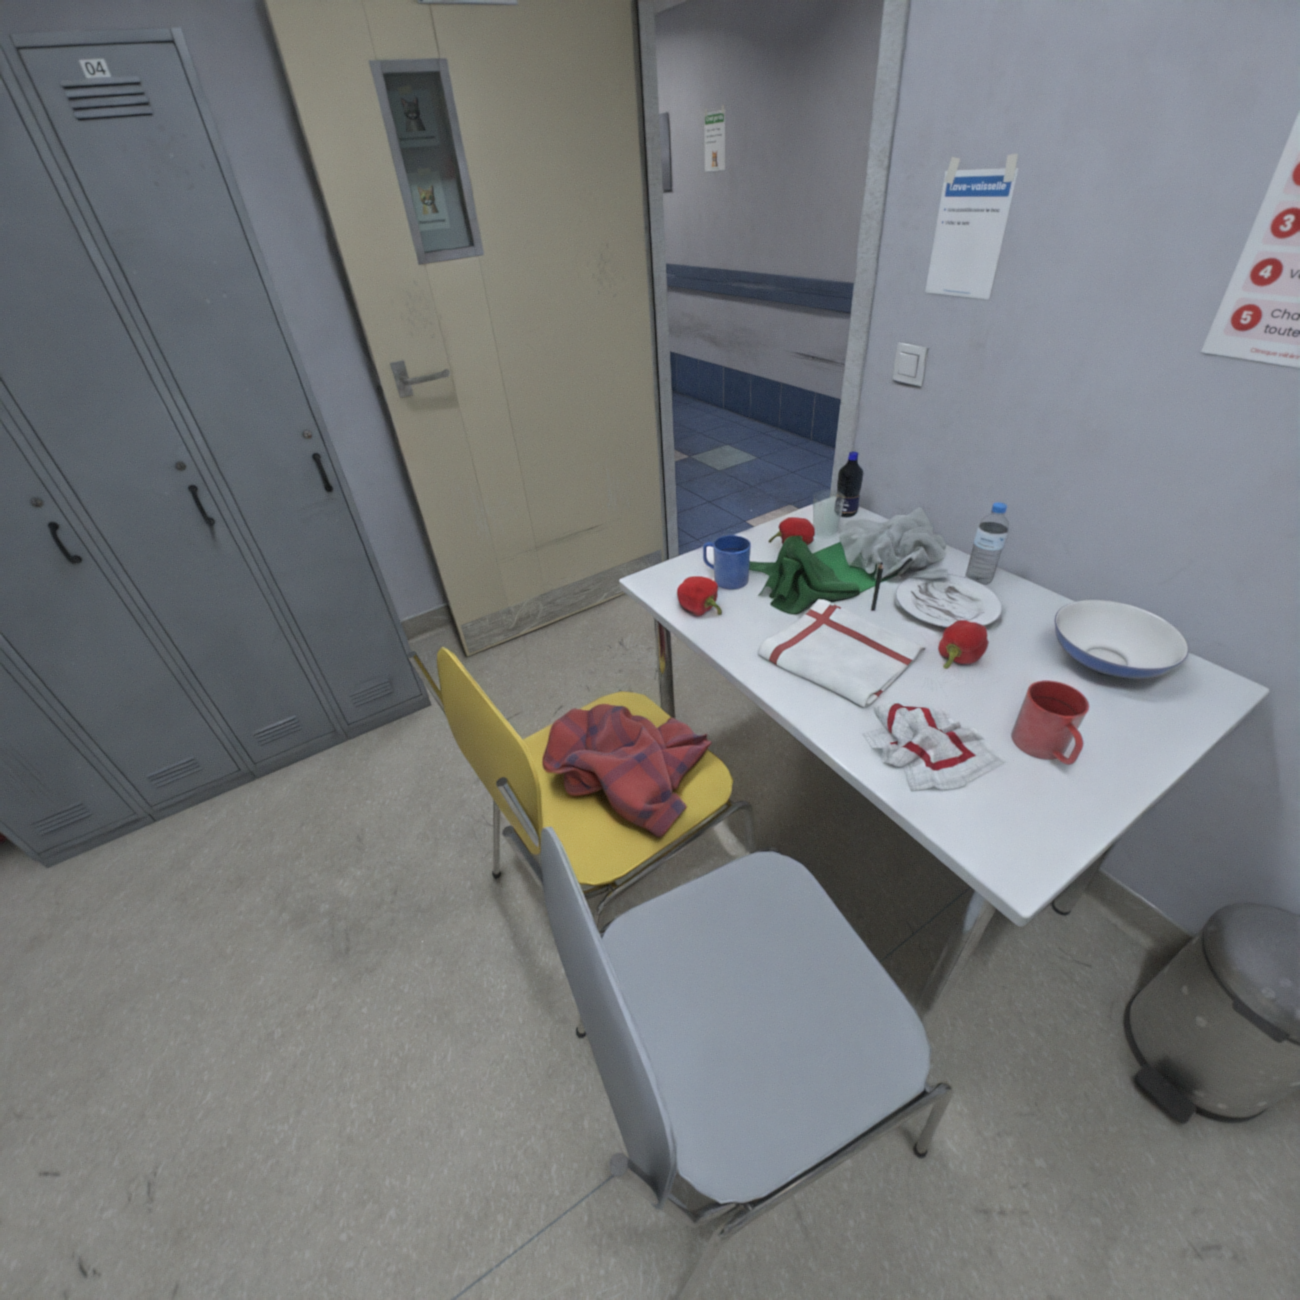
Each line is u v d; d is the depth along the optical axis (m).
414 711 2.210
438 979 1.457
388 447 2.155
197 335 1.379
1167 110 0.864
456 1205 1.121
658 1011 0.962
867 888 1.558
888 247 1.314
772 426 4.279
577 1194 1.123
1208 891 1.239
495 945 1.514
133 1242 1.100
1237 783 1.121
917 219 1.238
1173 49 0.834
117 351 1.319
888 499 1.573
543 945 1.505
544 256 1.867
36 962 1.552
